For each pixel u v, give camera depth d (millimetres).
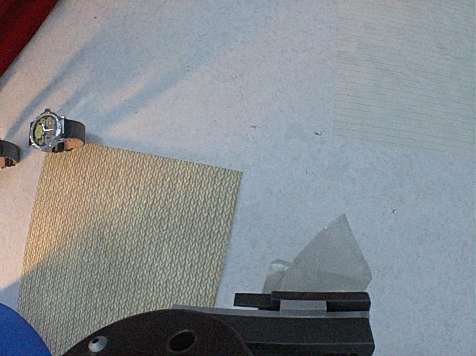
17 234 396
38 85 430
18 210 402
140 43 425
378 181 371
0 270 390
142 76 416
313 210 372
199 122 399
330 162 379
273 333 161
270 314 174
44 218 392
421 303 343
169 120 403
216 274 365
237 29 416
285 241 369
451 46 390
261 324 167
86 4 447
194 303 361
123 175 392
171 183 385
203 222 375
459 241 350
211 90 405
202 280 365
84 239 383
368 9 408
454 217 355
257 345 156
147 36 426
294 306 172
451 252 349
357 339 154
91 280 374
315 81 396
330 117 387
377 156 375
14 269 389
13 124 424
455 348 328
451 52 389
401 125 379
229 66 408
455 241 351
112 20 437
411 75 388
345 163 377
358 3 410
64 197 394
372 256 358
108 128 408
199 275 366
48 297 375
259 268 366
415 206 362
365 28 403
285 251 367
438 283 345
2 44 403
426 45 393
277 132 389
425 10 402
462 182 361
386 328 342
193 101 404
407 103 382
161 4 434
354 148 379
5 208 404
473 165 363
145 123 405
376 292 350
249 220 376
